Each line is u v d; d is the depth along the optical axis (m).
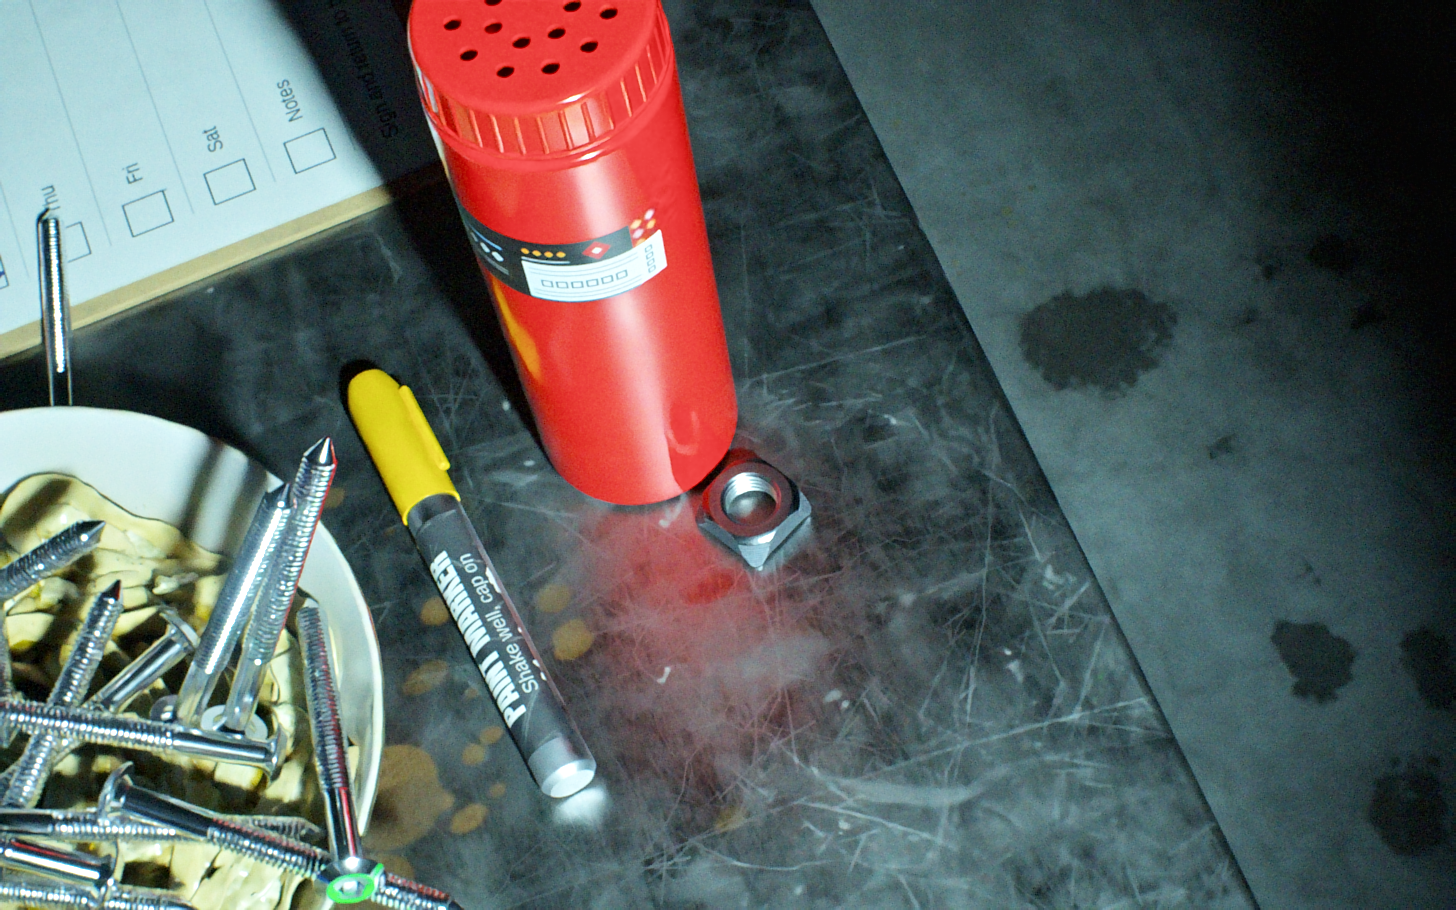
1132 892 0.516
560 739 0.535
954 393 0.590
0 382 0.624
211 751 0.494
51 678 0.533
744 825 0.535
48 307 0.621
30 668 0.530
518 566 0.577
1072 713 0.540
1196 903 0.513
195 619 0.537
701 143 0.641
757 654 0.557
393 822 0.544
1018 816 0.529
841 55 1.799
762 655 0.557
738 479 0.573
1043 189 1.711
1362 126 1.710
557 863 0.535
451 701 0.559
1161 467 1.578
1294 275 1.648
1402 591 1.511
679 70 0.655
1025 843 0.525
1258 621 1.511
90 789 0.515
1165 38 1.773
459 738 0.554
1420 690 1.474
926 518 0.572
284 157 0.649
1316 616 1.508
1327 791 1.445
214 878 0.498
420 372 0.611
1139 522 1.558
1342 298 1.634
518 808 0.543
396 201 0.642
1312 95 1.730
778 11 0.663
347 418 0.606
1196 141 1.719
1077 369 1.626
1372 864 1.418
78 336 0.629
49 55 0.679
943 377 0.592
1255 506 1.555
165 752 0.492
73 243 0.641
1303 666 1.491
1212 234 1.674
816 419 0.590
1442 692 1.471
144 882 0.501
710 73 0.654
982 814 0.530
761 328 0.606
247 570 0.474
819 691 0.550
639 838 0.536
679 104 0.464
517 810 0.543
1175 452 1.583
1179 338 1.631
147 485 0.554
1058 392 1.618
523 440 0.596
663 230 0.480
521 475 0.591
